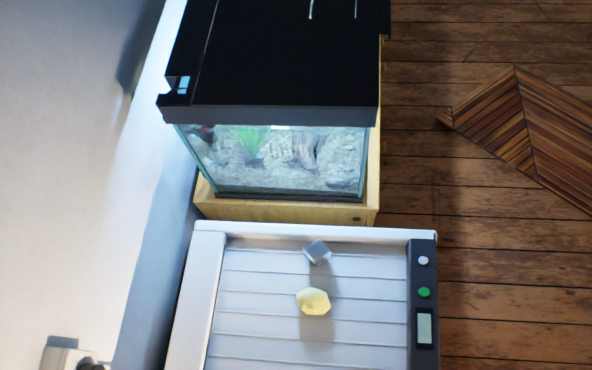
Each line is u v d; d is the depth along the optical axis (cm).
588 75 200.3
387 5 78.2
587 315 153.8
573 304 155.9
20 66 54.7
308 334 81.8
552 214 171.9
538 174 176.7
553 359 148.4
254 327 83.3
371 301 83.5
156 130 95.8
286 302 84.9
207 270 86.4
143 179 90.9
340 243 89.3
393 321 81.2
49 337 63.0
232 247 91.0
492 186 179.8
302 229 88.2
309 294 80.2
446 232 172.7
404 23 225.1
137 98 86.2
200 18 81.9
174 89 78.7
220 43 77.6
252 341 82.1
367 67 72.1
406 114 199.4
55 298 64.1
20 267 56.7
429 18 225.1
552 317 154.6
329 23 77.4
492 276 163.3
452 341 154.3
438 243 171.0
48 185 61.5
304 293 80.7
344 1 79.6
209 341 82.5
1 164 52.6
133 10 82.3
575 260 163.0
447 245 170.3
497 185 179.7
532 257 165.0
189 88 74.3
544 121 187.6
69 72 64.6
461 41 216.7
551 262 163.5
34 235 59.1
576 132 182.9
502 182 180.1
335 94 70.2
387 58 215.3
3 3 51.1
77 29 65.7
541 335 152.3
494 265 165.1
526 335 152.8
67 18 63.2
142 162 90.0
